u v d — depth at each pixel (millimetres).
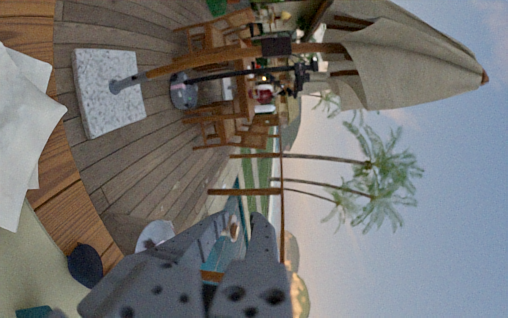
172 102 1685
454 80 468
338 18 546
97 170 846
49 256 118
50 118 124
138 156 1217
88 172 780
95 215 215
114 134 987
